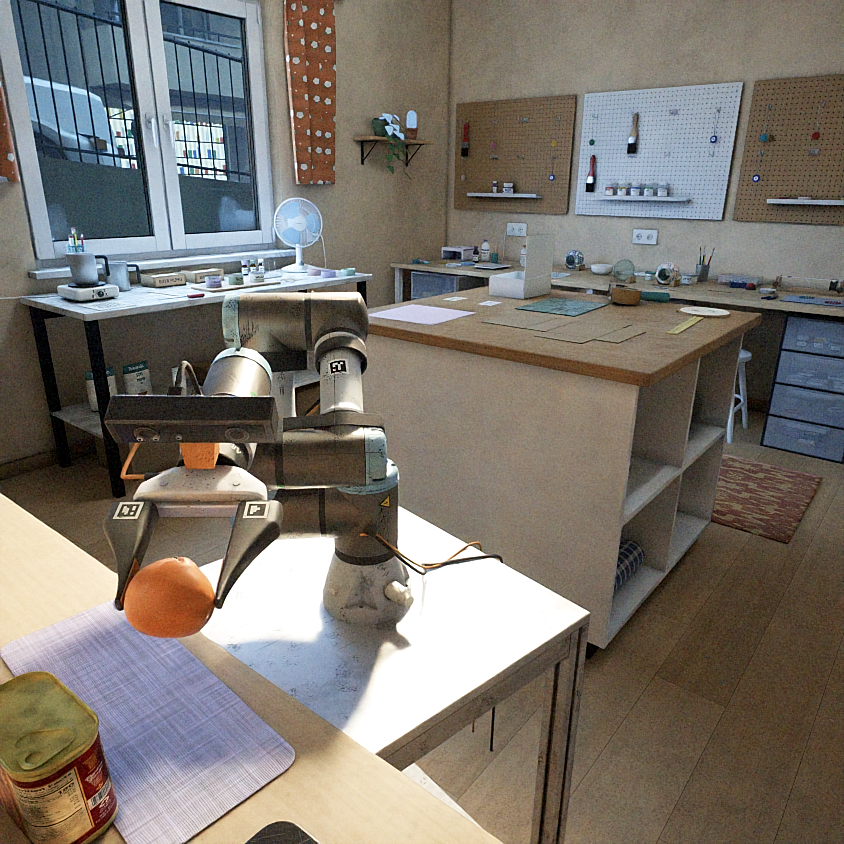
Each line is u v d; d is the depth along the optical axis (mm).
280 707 578
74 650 643
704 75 3750
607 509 1706
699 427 2379
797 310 3130
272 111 3722
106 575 768
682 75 3820
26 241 2875
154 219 3355
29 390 3020
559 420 1726
